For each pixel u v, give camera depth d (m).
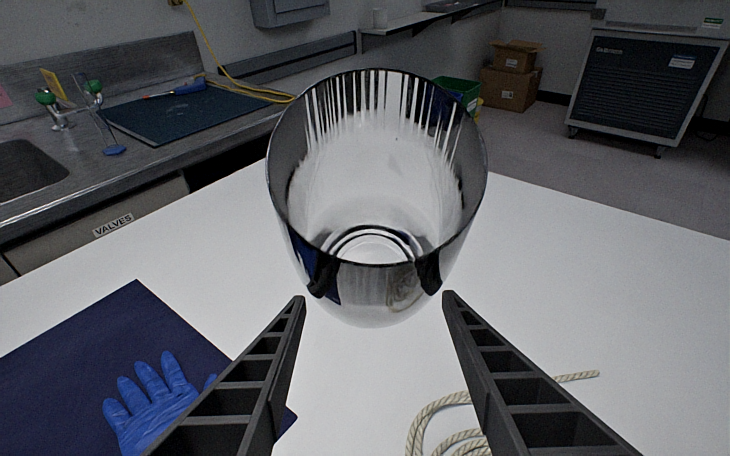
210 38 1.559
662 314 0.521
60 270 0.630
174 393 0.441
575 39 3.306
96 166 0.915
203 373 0.470
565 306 0.537
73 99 1.262
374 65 2.418
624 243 0.640
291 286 0.584
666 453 0.383
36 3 1.127
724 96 2.896
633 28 2.391
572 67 3.424
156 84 1.440
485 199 0.759
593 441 0.098
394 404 0.432
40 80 1.180
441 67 3.069
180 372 0.465
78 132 1.088
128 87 1.374
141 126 1.097
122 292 0.584
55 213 0.790
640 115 2.657
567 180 2.536
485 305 0.543
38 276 0.620
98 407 0.439
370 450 0.394
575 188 2.454
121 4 1.287
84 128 1.111
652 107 2.591
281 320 0.155
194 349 0.498
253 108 1.187
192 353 0.493
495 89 3.522
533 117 3.410
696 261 0.601
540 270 0.595
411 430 0.399
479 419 0.118
